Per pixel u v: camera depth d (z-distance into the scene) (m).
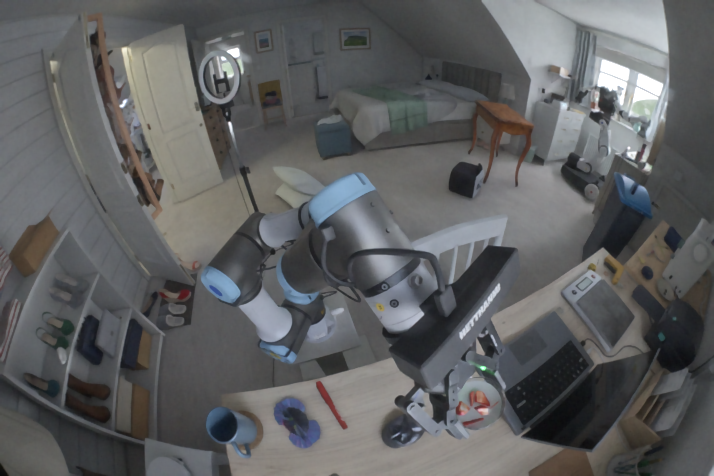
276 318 0.465
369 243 0.196
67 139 0.693
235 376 1.108
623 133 2.115
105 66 0.587
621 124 2.077
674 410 0.165
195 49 2.610
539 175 2.738
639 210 0.973
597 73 2.237
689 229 0.969
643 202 0.979
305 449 0.378
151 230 1.196
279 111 4.495
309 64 5.046
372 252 0.155
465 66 3.456
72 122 0.665
